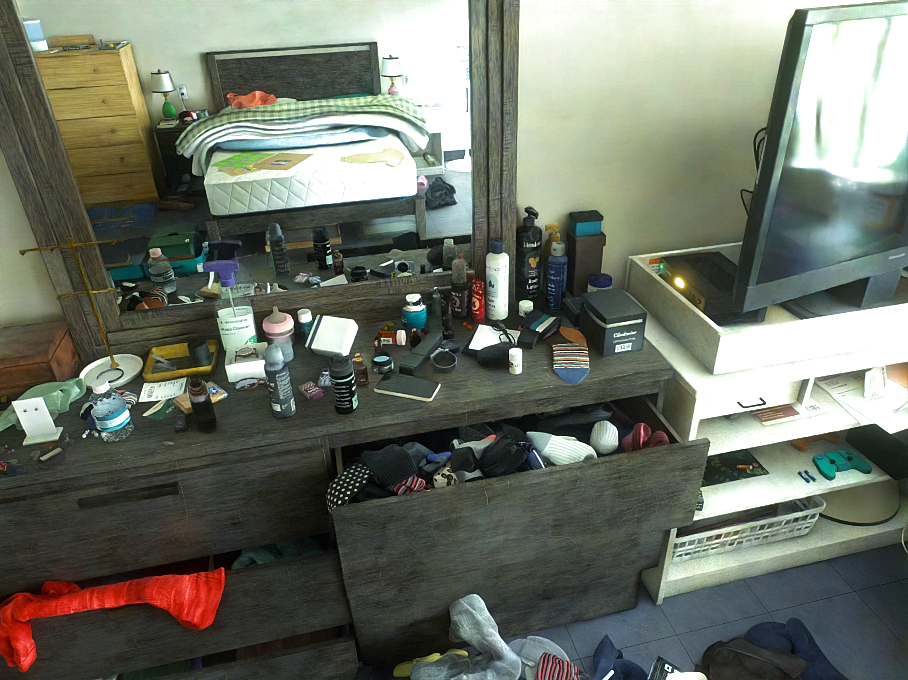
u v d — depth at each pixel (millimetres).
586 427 1702
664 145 1867
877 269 1759
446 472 1424
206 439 1425
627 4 1652
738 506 1880
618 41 1693
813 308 1834
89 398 1507
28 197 1485
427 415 1508
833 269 1679
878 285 1813
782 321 1821
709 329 1620
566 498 1429
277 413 1476
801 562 2124
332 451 1757
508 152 1690
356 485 1398
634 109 1794
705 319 1637
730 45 1766
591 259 1895
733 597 2038
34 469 1358
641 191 1923
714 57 1773
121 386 1614
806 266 1633
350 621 1671
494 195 1748
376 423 1486
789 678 1725
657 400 1646
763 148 1458
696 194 1971
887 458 1961
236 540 1537
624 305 1661
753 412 1858
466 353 1690
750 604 2014
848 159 1515
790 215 1522
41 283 1662
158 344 1731
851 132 1478
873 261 1734
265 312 1765
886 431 1944
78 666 1531
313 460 1472
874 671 1819
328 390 1571
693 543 2095
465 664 1733
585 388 1577
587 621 1981
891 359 1679
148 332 1717
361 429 1483
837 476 1972
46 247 1499
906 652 1864
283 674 1645
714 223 2037
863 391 1927
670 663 1764
